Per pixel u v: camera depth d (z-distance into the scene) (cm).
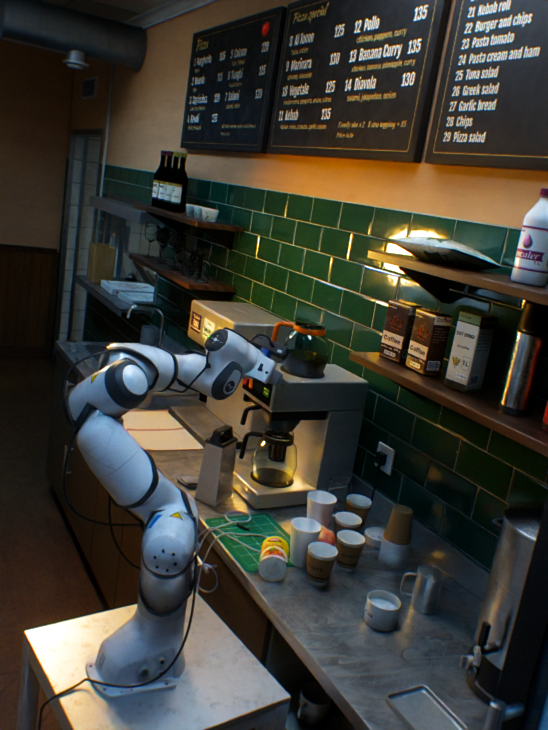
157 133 426.2
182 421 282.7
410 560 204.5
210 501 219.0
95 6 440.8
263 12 301.1
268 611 171.9
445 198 206.7
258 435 228.3
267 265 300.4
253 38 308.6
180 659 155.7
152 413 293.6
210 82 348.4
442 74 203.4
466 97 194.7
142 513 152.0
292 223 282.8
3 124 603.3
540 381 175.2
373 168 237.5
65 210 633.3
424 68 210.1
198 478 234.7
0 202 619.0
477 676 150.3
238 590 188.9
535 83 174.1
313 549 186.8
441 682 152.9
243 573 184.0
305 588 181.2
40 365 646.5
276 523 213.6
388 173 230.3
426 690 148.5
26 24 414.4
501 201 188.0
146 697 148.6
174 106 402.1
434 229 210.0
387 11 226.3
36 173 626.6
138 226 683.5
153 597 149.5
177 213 348.8
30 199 630.1
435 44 206.4
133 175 464.1
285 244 287.5
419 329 191.2
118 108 498.6
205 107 353.2
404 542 196.7
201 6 368.3
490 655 147.0
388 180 230.3
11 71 595.3
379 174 234.5
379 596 174.8
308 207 272.5
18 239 634.5
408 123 216.0
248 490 223.2
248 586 181.4
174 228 389.2
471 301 196.2
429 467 209.7
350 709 141.7
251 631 181.9
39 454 454.3
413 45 214.8
